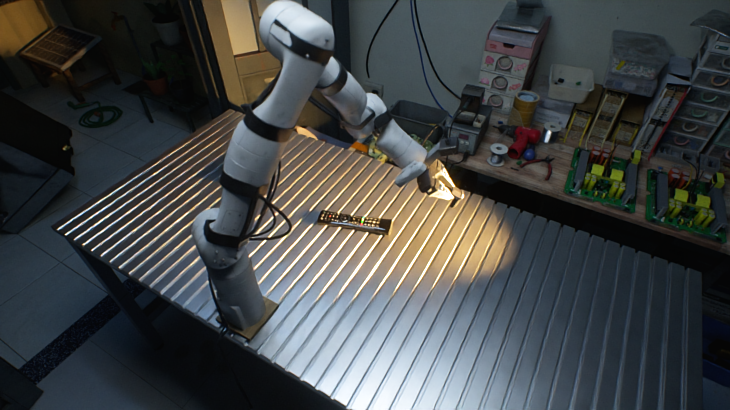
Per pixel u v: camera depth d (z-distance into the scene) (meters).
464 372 0.938
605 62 1.746
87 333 1.876
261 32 0.650
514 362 0.954
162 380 1.726
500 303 1.081
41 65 3.218
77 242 1.223
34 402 1.647
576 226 2.043
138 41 3.345
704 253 2.041
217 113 2.166
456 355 0.967
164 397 1.676
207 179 1.425
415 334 1.006
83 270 2.135
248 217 0.757
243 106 1.792
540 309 1.054
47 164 2.165
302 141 1.592
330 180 1.419
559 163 1.553
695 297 1.078
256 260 1.171
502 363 0.953
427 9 1.991
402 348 0.993
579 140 1.658
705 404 1.648
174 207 1.327
